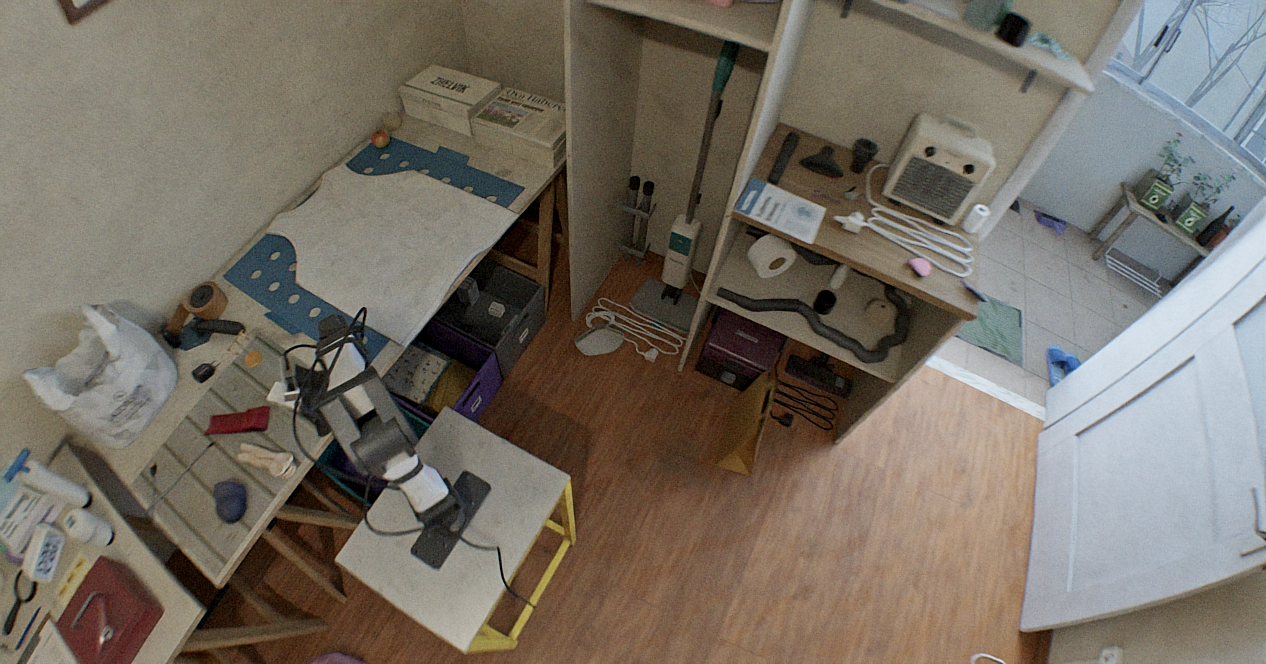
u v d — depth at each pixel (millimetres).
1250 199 1872
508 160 1601
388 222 1422
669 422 1939
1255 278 944
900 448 1900
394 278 1310
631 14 1399
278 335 1207
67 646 716
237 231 1341
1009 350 2174
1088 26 903
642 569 1635
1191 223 2104
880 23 1191
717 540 1696
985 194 1372
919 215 1349
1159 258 2509
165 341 1175
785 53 1060
